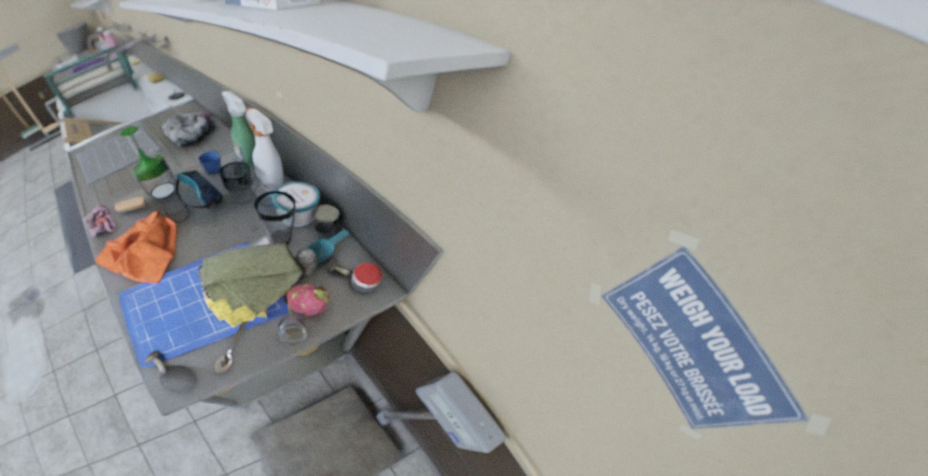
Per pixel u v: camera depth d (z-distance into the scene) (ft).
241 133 2.649
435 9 0.735
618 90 0.458
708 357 0.510
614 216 0.708
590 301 0.954
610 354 0.939
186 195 2.989
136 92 5.005
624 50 0.365
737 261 0.365
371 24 0.766
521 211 1.076
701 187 0.393
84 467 4.478
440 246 1.711
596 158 0.659
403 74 0.638
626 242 0.707
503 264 1.335
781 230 0.236
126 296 2.517
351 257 2.480
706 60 0.218
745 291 0.361
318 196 2.444
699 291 0.504
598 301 0.916
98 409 4.936
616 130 0.542
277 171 2.599
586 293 0.961
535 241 1.091
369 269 2.190
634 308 0.767
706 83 0.248
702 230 0.438
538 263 1.133
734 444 0.414
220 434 4.604
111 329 5.605
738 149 0.261
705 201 0.398
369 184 1.971
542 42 0.544
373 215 2.099
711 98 0.258
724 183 0.329
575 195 0.810
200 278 2.397
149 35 3.807
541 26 0.504
